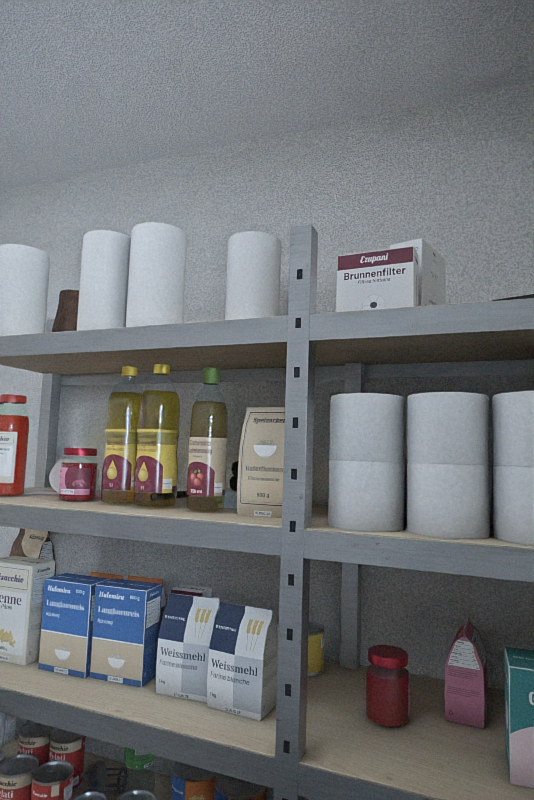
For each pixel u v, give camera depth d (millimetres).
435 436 750
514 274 1097
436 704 941
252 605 1229
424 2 939
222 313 1340
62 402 1499
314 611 1175
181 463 1337
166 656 946
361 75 1122
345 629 1100
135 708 891
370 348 998
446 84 1141
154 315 1055
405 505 899
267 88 1171
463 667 877
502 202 1121
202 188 1402
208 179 1398
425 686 1015
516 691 723
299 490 788
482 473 747
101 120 1304
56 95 1217
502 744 814
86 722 881
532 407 708
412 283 865
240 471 935
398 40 1026
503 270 1106
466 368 1097
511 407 727
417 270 899
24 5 973
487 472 758
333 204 1261
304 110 1242
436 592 1087
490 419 1084
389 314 767
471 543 698
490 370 1080
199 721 854
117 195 1505
